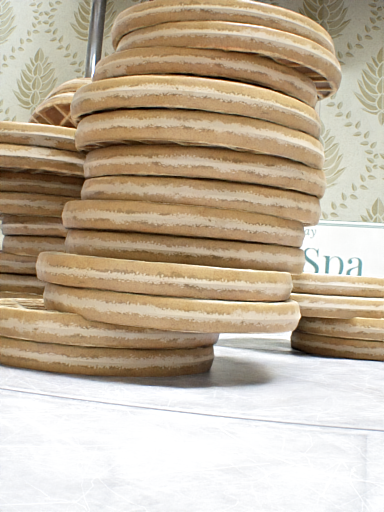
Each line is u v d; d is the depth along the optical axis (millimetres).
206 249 463
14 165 603
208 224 457
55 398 362
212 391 422
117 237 475
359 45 1538
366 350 641
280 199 477
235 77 496
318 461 267
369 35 1533
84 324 443
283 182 471
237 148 453
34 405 339
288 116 457
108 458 253
